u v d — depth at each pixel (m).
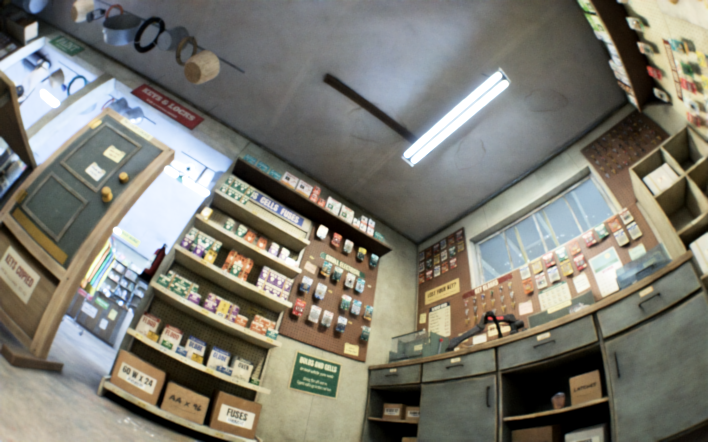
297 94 2.302
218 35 1.822
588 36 1.301
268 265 2.059
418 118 2.346
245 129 2.659
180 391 1.035
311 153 2.827
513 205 2.560
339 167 2.928
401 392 2.161
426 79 2.039
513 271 2.166
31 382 0.252
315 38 1.865
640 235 1.207
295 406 1.690
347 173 2.978
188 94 2.324
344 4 1.614
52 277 0.596
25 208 0.533
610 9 0.717
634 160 1.401
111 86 1.813
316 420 1.713
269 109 2.450
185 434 0.922
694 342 0.397
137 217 4.468
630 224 1.316
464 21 1.578
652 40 0.622
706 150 0.616
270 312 1.974
